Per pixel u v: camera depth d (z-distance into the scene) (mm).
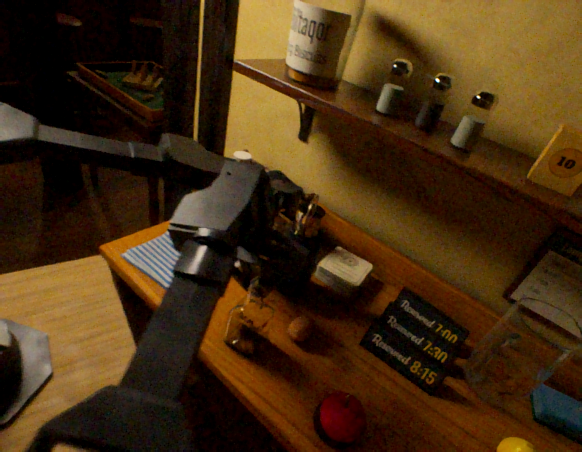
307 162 901
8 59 2953
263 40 854
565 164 470
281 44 826
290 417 540
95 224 2109
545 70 544
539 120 571
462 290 758
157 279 693
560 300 632
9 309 668
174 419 227
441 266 769
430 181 718
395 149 741
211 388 663
